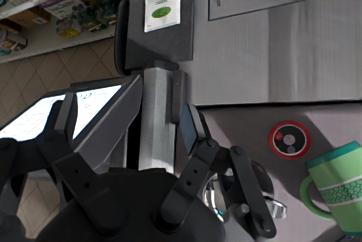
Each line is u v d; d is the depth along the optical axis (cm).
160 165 47.9
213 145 14.0
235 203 12.3
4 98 256.8
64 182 10.0
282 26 42.4
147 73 49.9
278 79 41.7
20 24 217.1
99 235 8.9
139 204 10.2
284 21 42.4
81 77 201.0
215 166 14.7
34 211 209.6
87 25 167.4
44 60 229.8
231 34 46.9
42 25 214.2
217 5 48.9
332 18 38.8
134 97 44.3
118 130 39.4
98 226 8.6
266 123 41.7
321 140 37.4
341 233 34.8
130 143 53.4
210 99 47.3
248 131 43.0
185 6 52.0
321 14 39.7
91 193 9.4
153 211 10.2
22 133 42.4
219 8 48.8
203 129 15.9
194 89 49.3
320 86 38.5
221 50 47.5
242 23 46.1
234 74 45.6
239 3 46.8
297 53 40.7
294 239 37.5
